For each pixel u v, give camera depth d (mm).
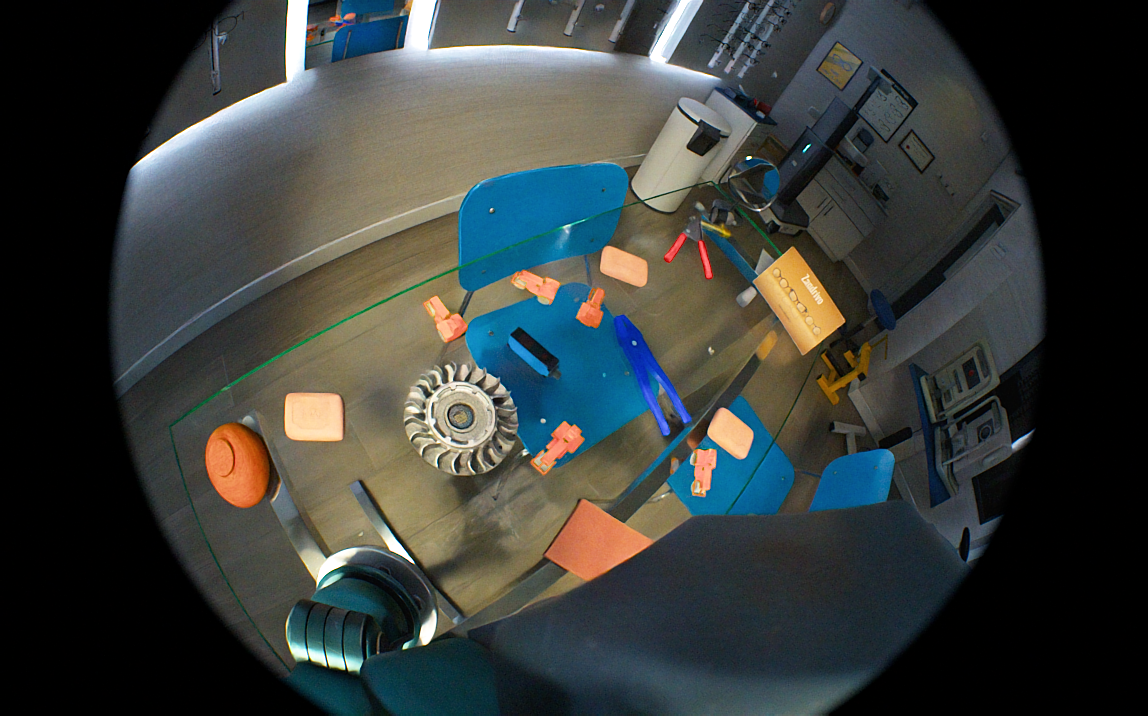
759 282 834
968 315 1102
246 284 950
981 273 1097
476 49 942
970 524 1049
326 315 1139
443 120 1137
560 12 896
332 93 719
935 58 1202
